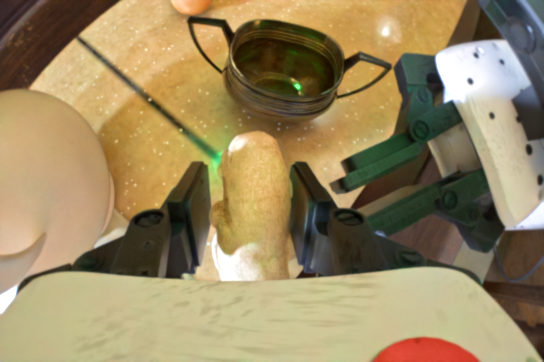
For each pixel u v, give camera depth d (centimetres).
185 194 7.2
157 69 20.7
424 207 9.1
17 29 15.2
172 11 21.9
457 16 29.2
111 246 5.8
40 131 8.3
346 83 22.7
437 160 11.8
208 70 21.2
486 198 10.7
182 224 7.0
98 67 20.0
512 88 7.0
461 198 8.3
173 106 20.4
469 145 8.9
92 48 20.3
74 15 22.0
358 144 21.9
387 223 8.6
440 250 17.1
